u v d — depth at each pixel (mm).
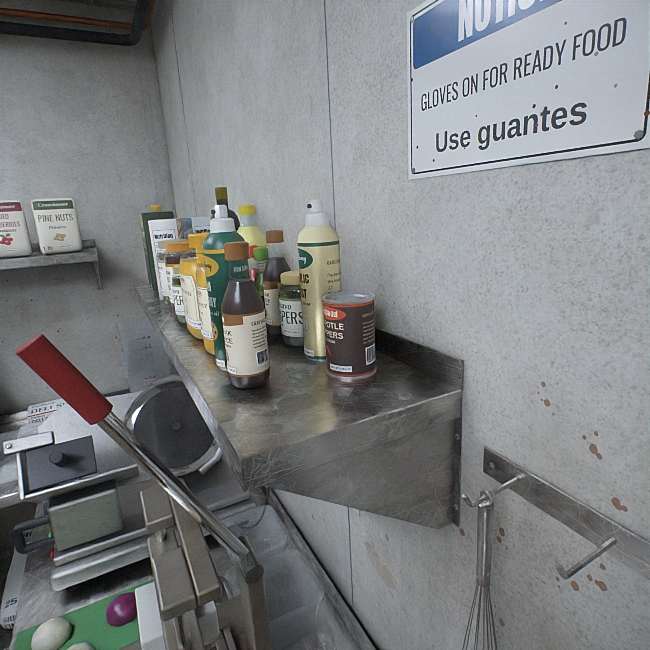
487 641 560
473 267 521
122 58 2048
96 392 528
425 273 601
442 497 607
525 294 463
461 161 509
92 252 1883
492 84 455
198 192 1754
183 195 2040
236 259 572
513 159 447
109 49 2019
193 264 834
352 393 576
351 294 655
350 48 672
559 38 387
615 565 421
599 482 422
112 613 1018
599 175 377
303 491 496
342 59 696
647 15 326
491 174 477
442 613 696
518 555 531
